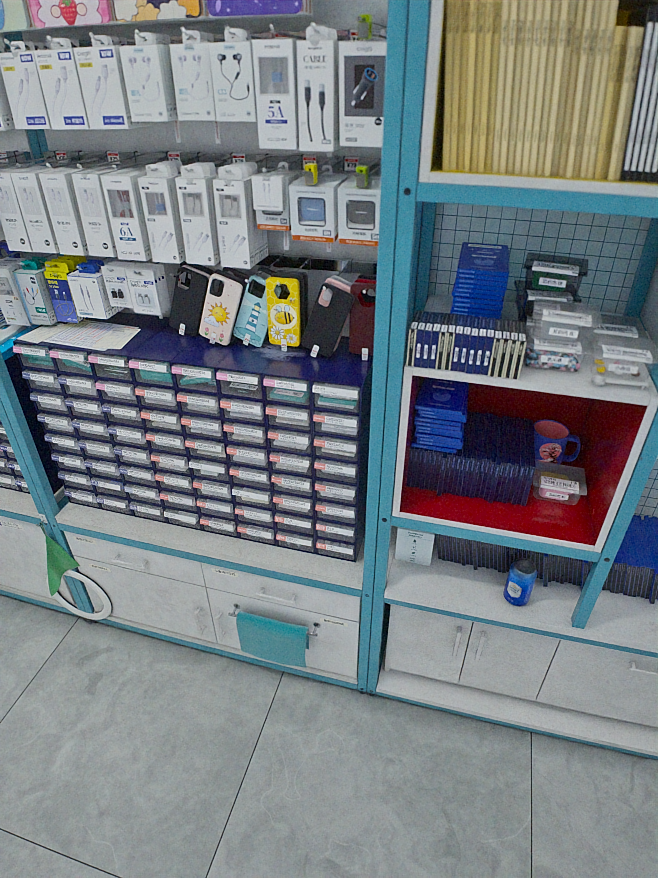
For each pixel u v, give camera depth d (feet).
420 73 2.600
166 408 4.577
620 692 4.856
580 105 2.538
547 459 4.525
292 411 4.182
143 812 4.803
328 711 5.599
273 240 4.587
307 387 4.287
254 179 3.644
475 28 2.492
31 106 3.776
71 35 4.086
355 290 3.976
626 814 4.739
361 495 4.689
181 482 4.946
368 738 5.365
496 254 3.923
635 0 2.489
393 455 3.910
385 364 3.528
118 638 6.317
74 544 5.692
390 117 2.742
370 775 5.075
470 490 4.298
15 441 4.979
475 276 3.674
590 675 4.834
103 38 3.428
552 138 2.645
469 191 2.837
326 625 5.276
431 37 2.511
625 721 5.219
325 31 3.091
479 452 4.183
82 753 5.228
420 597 4.646
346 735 5.392
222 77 3.323
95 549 5.634
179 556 5.256
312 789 4.976
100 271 4.523
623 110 2.512
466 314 3.831
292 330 4.223
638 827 4.647
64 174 3.962
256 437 4.541
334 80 3.202
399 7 2.473
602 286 4.284
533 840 4.597
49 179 4.010
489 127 2.726
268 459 4.563
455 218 4.306
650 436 3.306
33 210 4.208
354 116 3.259
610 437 3.906
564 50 2.444
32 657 6.096
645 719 4.975
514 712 5.332
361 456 4.378
